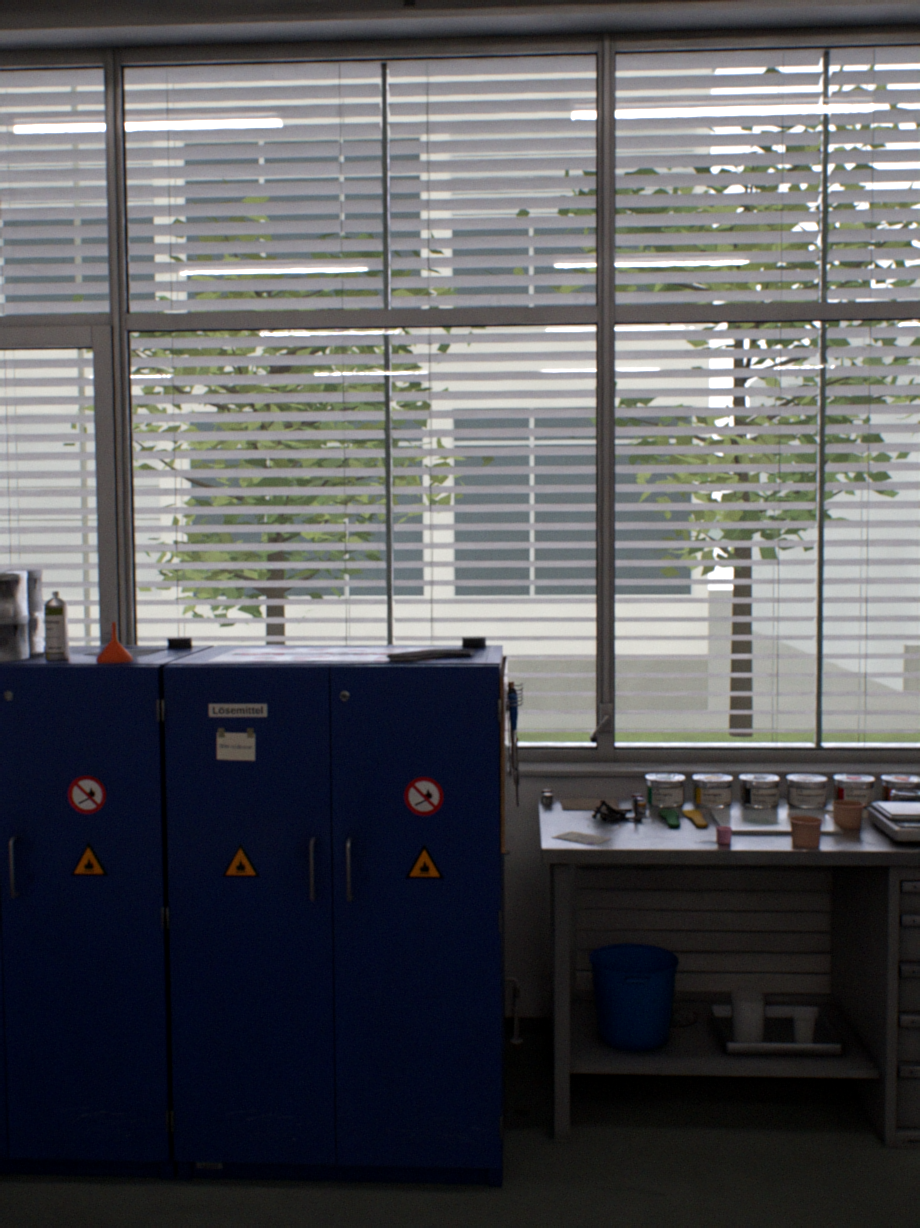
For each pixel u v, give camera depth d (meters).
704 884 4.287
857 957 3.895
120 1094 3.410
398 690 3.297
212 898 3.361
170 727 3.337
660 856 3.559
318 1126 3.385
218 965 3.372
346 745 3.314
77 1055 3.409
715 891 4.287
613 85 4.403
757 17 4.275
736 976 4.301
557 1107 3.663
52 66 4.518
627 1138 3.678
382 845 3.326
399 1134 3.374
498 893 3.317
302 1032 3.370
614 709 4.568
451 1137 3.366
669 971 3.785
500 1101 3.352
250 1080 3.387
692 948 4.303
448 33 4.393
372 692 3.302
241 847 3.347
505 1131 3.726
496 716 3.288
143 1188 3.414
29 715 3.357
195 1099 3.399
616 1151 3.601
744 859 3.546
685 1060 3.732
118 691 3.339
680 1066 3.690
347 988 3.356
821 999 4.395
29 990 3.405
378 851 3.328
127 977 3.388
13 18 4.334
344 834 3.330
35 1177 3.476
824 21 4.312
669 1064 3.705
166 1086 3.401
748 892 4.280
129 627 4.620
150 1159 3.417
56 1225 3.233
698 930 4.404
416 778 3.309
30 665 3.375
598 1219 3.244
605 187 4.411
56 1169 3.486
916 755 4.493
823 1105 3.881
